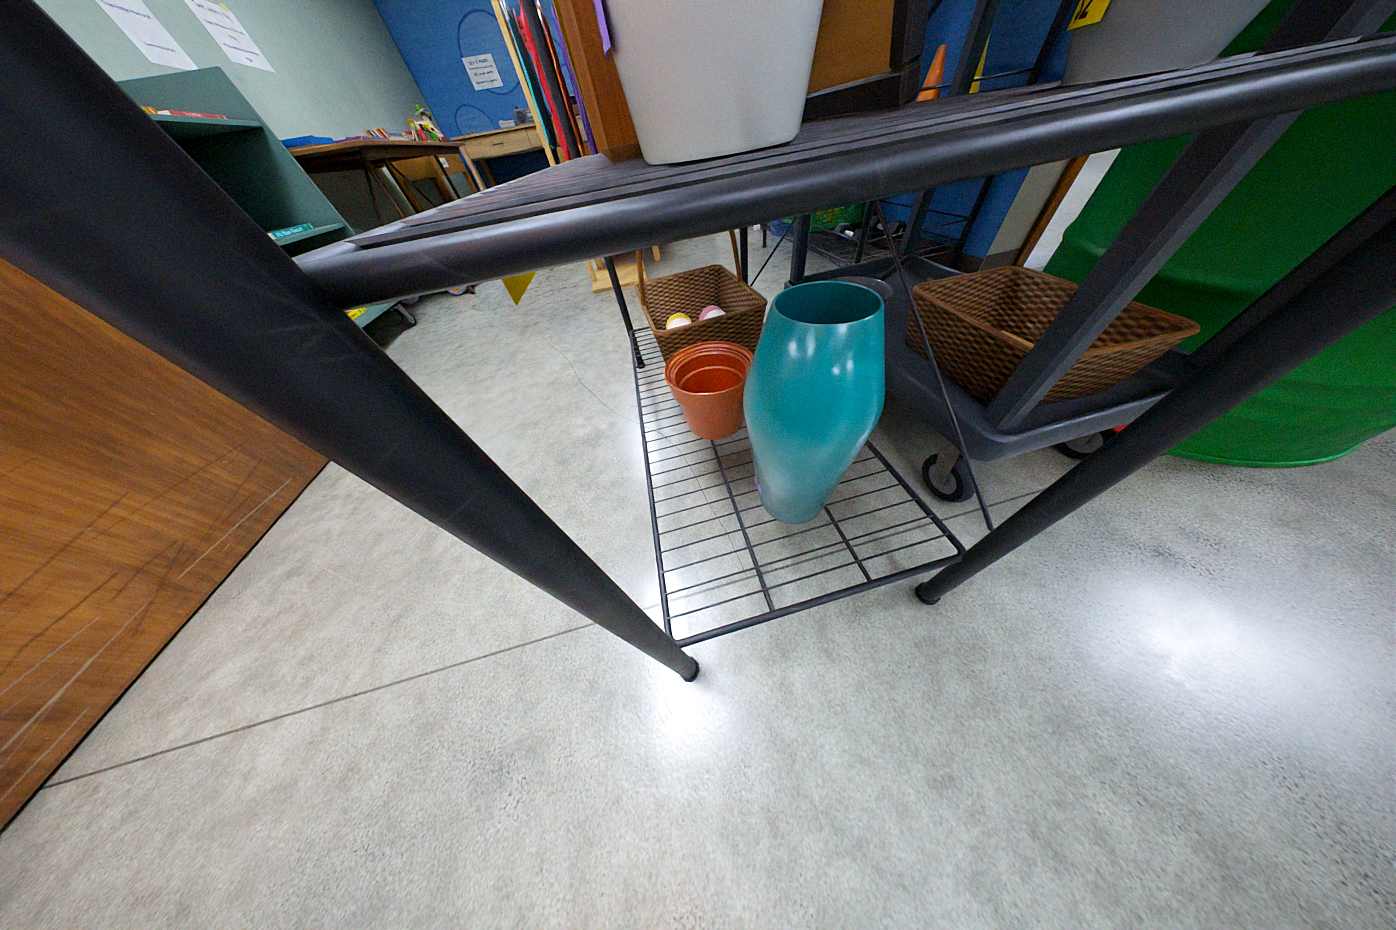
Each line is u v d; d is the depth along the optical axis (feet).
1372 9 0.571
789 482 1.152
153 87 3.560
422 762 1.411
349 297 0.204
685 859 1.128
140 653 1.862
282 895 1.191
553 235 0.206
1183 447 1.946
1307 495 1.717
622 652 1.614
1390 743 1.107
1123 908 0.957
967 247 3.993
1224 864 0.986
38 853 1.363
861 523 1.937
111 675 1.760
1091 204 2.067
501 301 6.089
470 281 0.215
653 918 1.051
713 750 1.316
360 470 0.239
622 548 2.029
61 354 1.852
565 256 0.217
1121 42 0.438
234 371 0.172
